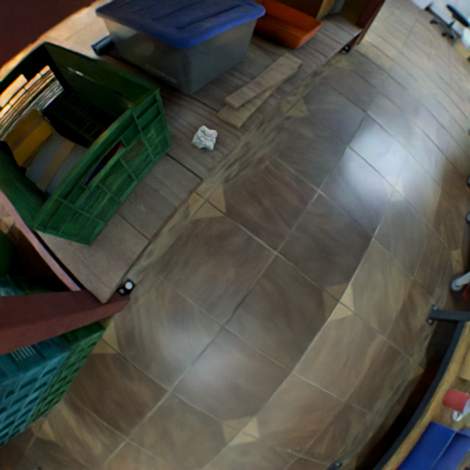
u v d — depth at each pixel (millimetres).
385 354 694
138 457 520
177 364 616
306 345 671
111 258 464
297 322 683
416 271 776
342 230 761
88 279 448
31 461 418
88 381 561
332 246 745
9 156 457
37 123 426
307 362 660
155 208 497
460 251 837
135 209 491
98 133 510
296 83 624
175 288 660
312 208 761
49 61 397
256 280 695
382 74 1009
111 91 418
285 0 678
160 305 645
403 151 889
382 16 1296
